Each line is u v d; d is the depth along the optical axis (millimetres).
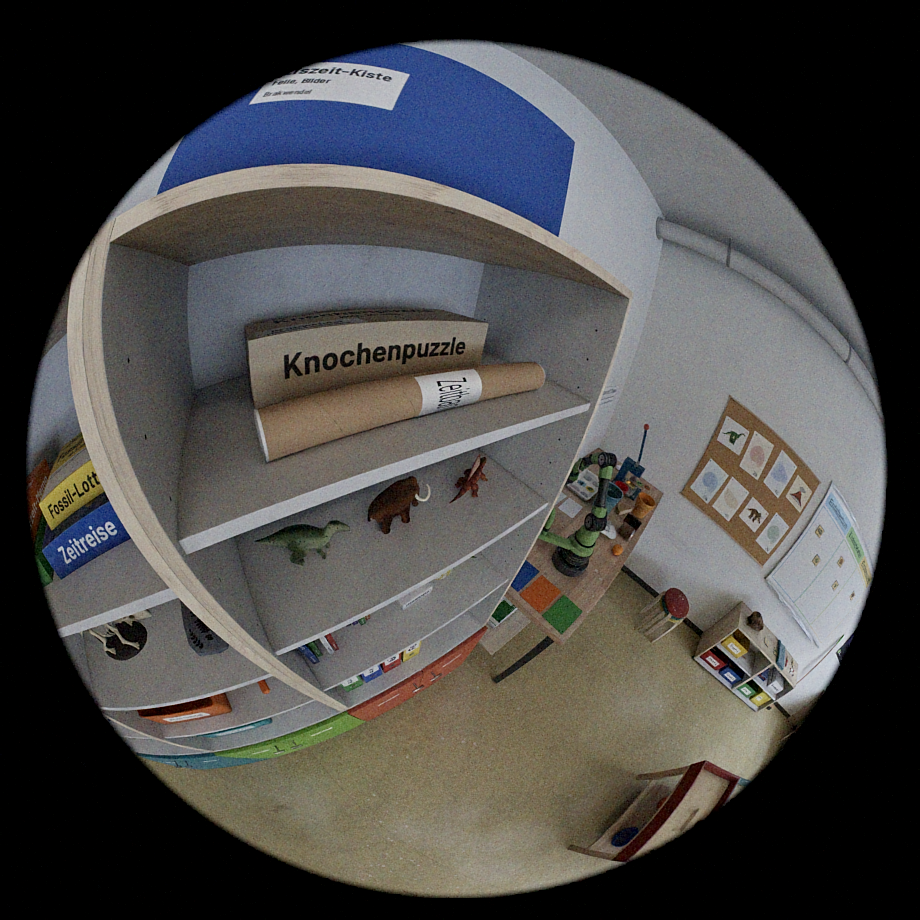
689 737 868
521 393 496
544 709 1344
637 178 672
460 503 650
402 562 502
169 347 187
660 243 1198
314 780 696
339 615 393
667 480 1884
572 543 1186
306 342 309
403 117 83
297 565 445
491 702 1383
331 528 445
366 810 604
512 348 647
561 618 1033
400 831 499
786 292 487
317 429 254
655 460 1932
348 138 82
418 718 1240
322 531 448
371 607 418
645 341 1700
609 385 1726
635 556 2255
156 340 140
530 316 579
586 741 1105
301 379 333
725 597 1515
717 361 1296
